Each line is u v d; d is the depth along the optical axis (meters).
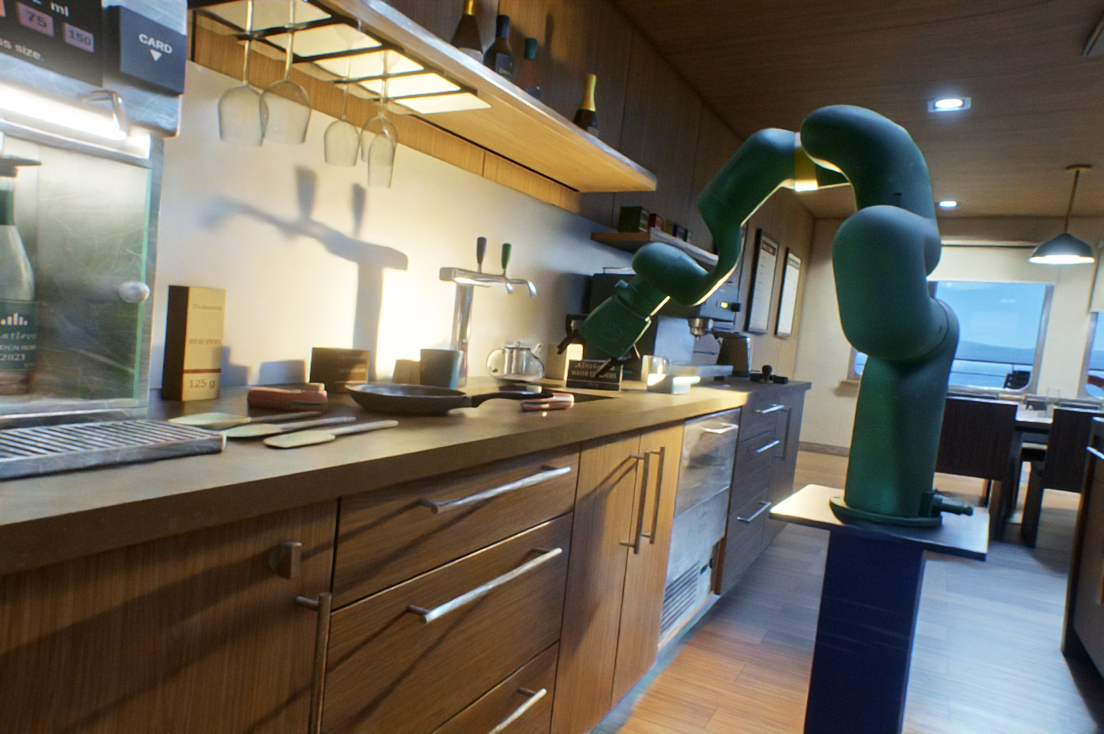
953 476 5.934
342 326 1.647
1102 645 2.082
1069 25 2.608
